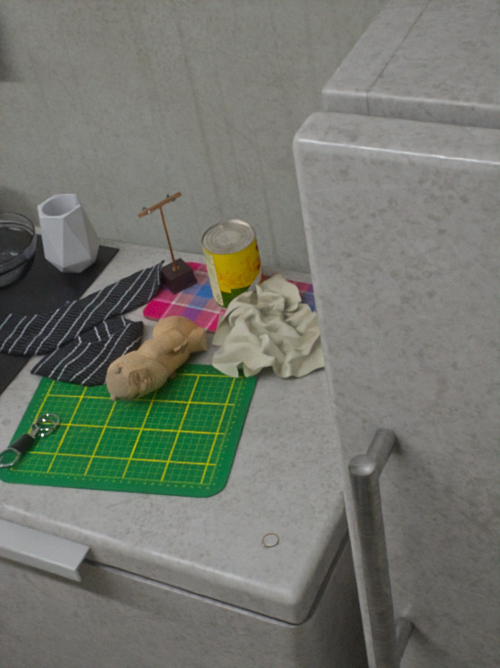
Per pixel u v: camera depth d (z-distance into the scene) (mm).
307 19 1456
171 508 1268
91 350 1492
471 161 657
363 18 1419
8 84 1782
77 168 1844
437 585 964
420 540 930
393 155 678
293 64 1514
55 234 1579
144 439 1354
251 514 1243
